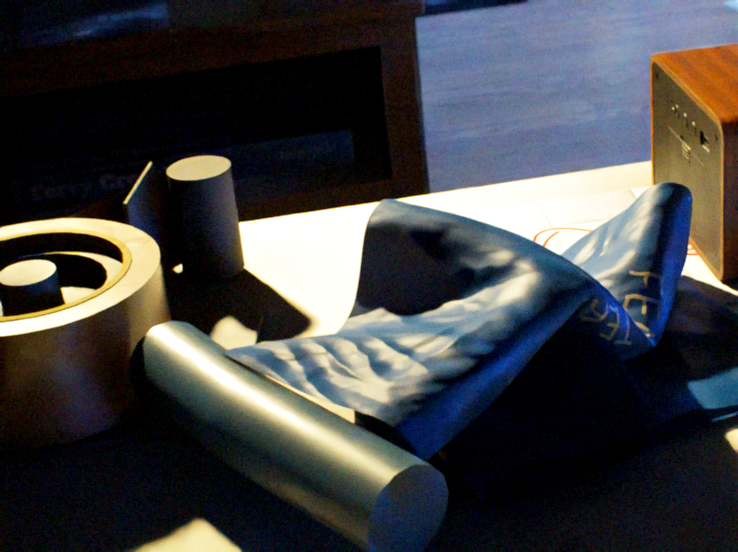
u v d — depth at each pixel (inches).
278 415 19.97
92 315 22.23
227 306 26.40
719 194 25.12
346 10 67.56
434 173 108.16
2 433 22.59
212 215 26.76
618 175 30.24
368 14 67.77
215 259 27.10
